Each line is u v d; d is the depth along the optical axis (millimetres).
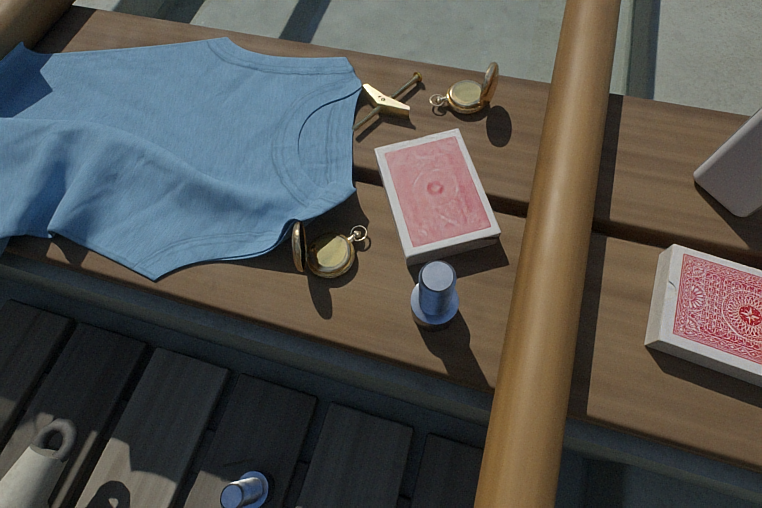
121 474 407
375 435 408
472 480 387
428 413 435
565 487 401
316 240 300
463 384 270
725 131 329
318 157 341
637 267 287
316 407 430
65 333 478
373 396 445
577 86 304
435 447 400
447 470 392
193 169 319
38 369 457
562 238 255
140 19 428
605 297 280
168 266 306
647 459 258
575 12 344
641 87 512
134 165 335
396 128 350
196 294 298
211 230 316
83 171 325
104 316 502
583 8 339
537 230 265
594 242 297
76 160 343
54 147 337
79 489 425
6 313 485
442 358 269
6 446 424
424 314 262
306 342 301
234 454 408
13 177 348
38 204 320
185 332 449
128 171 335
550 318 235
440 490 385
